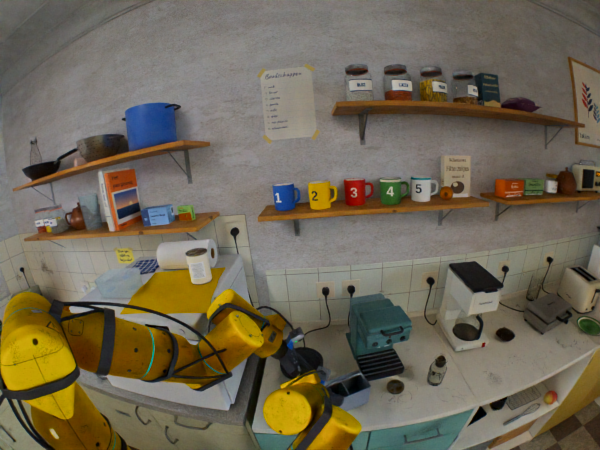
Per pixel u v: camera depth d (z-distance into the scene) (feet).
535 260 3.440
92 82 3.091
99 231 3.073
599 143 2.650
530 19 2.287
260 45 2.905
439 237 3.473
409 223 3.447
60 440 0.507
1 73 2.613
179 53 2.962
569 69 2.408
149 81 3.088
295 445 1.250
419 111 2.799
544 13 2.169
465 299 2.754
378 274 3.665
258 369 3.201
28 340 0.499
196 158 3.379
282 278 3.773
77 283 4.201
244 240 3.639
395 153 3.199
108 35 2.853
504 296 3.635
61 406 0.541
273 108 3.138
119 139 3.115
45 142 3.413
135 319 2.004
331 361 3.128
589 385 2.043
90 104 3.199
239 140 3.282
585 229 3.195
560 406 2.152
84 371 2.693
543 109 2.742
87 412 0.687
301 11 2.733
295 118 3.160
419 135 3.104
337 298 3.815
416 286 3.688
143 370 1.088
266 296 3.906
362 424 2.114
